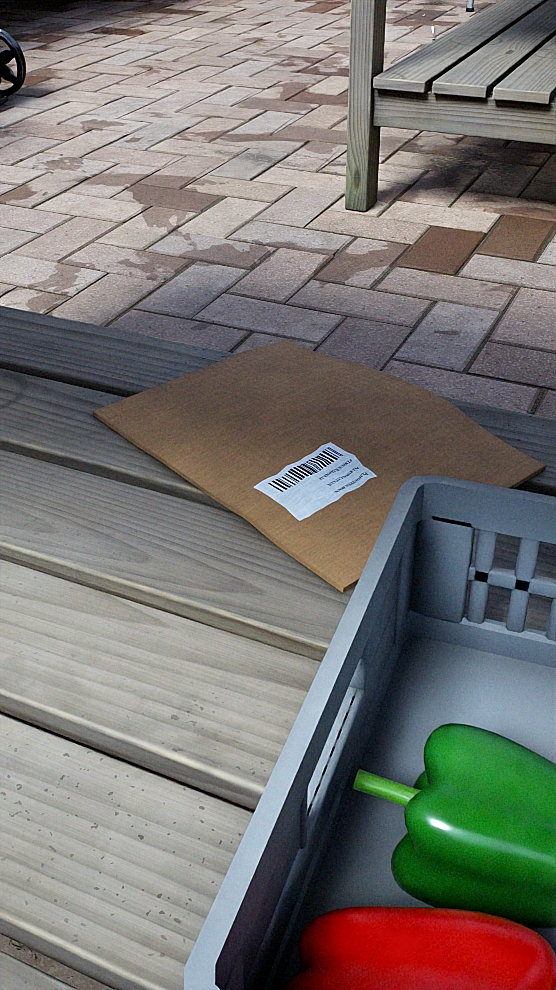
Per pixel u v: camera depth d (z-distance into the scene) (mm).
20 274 1662
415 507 501
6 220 1888
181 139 2348
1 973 413
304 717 371
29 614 599
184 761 506
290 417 759
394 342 1434
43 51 3230
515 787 403
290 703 536
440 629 554
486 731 423
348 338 1445
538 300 1547
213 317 1511
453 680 535
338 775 446
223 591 614
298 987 341
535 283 1601
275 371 840
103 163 2185
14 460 742
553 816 397
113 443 760
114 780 495
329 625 587
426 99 1743
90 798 486
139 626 589
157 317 1516
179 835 468
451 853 389
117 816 477
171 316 1525
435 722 511
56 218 1895
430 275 1636
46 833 470
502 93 1665
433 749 419
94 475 724
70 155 2243
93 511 686
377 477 700
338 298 1565
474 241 1759
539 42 1981
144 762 521
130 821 475
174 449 738
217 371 846
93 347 897
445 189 2004
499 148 2231
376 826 459
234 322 1495
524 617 531
